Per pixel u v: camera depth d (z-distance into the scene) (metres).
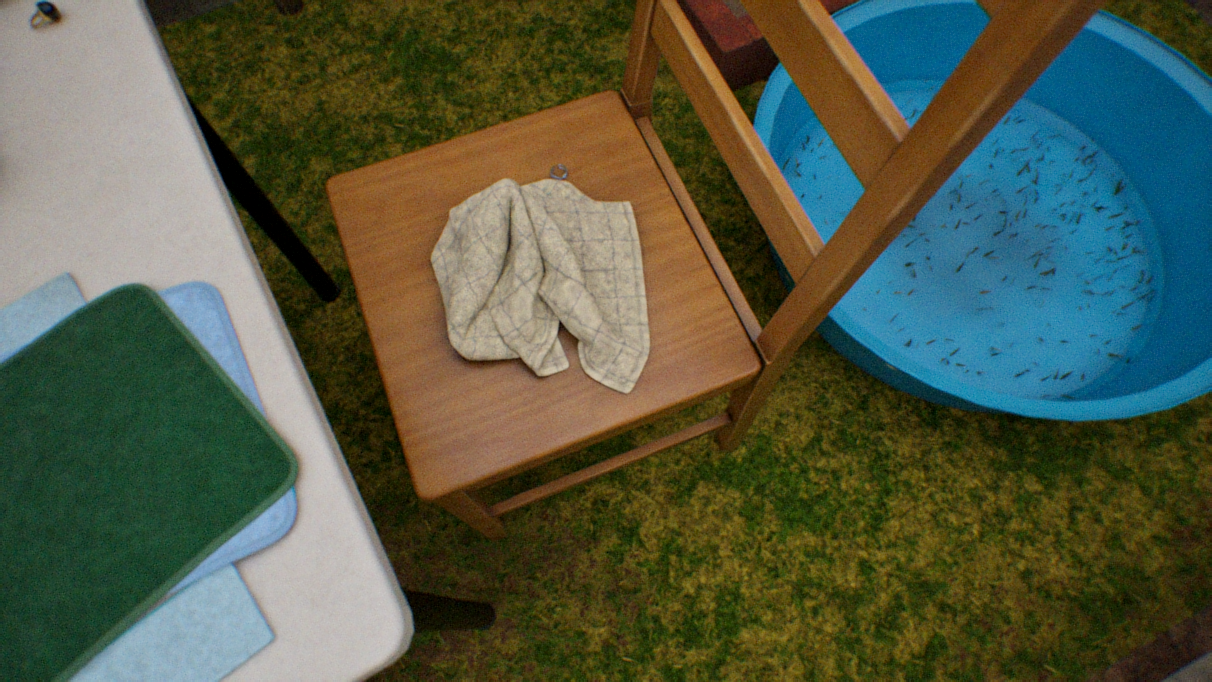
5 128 0.510
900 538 1.088
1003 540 1.085
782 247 0.638
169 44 1.501
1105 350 1.205
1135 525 1.092
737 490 1.119
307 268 1.144
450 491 0.678
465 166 0.823
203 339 0.438
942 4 1.286
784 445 1.147
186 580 0.377
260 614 0.376
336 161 1.377
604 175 0.816
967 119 0.398
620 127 0.843
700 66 0.680
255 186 0.955
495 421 0.701
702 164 1.367
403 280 0.764
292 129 1.409
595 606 1.052
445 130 1.405
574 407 0.706
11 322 0.445
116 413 0.412
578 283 0.697
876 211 0.494
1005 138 1.383
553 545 1.073
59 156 0.500
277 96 1.443
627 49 1.485
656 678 1.014
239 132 1.407
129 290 0.448
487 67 1.469
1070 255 1.278
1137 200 1.309
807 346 1.215
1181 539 1.084
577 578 1.068
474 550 1.086
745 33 1.328
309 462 0.411
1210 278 1.147
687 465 1.135
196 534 0.384
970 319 1.230
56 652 0.362
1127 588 1.056
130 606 0.370
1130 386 1.074
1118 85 1.279
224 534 0.385
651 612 1.048
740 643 1.026
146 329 0.436
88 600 0.371
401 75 1.453
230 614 0.376
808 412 1.168
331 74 1.465
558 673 1.017
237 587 0.381
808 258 0.604
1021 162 1.360
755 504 1.110
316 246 1.302
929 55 1.374
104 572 0.377
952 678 1.010
